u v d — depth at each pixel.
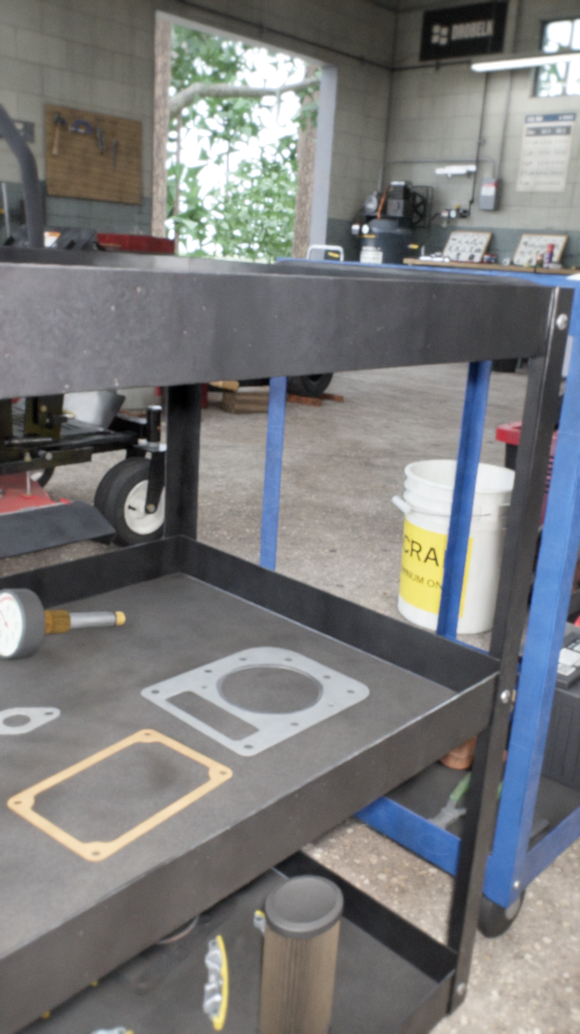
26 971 0.458
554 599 0.944
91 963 0.493
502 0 8.018
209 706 0.800
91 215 6.852
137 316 0.407
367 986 0.930
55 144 6.428
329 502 3.205
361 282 0.518
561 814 1.246
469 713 0.767
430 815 1.224
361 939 0.993
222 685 0.840
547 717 1.002
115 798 0.659
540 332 0.691
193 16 7.080
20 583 0.951
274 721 0.780
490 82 8.252
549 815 1.242
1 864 0.582
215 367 0.450
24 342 0.368
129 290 0.400
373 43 8.655
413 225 9.096
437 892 1.257
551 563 0.939
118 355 0.405
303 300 0.485
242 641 0.937
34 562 2.421
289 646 0.932
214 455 3.811
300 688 0.844
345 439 4.328
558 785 1.316
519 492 0.774
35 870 0.578
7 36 6.039
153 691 0.820
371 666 0.899
